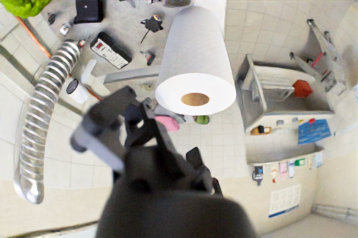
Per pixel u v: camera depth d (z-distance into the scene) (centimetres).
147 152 5.9
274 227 92.2
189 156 15.9
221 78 13.5
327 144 95.2
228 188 131.7
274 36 100.8
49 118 20.7
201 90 16.0
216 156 149.4
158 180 5.1
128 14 22.6
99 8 17.2
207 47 14.9
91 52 32.6
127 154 5.0
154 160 5.9
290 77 131.4
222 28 26.8
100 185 51.1
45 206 12.7
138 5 20.6
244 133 155.2
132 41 31.2
